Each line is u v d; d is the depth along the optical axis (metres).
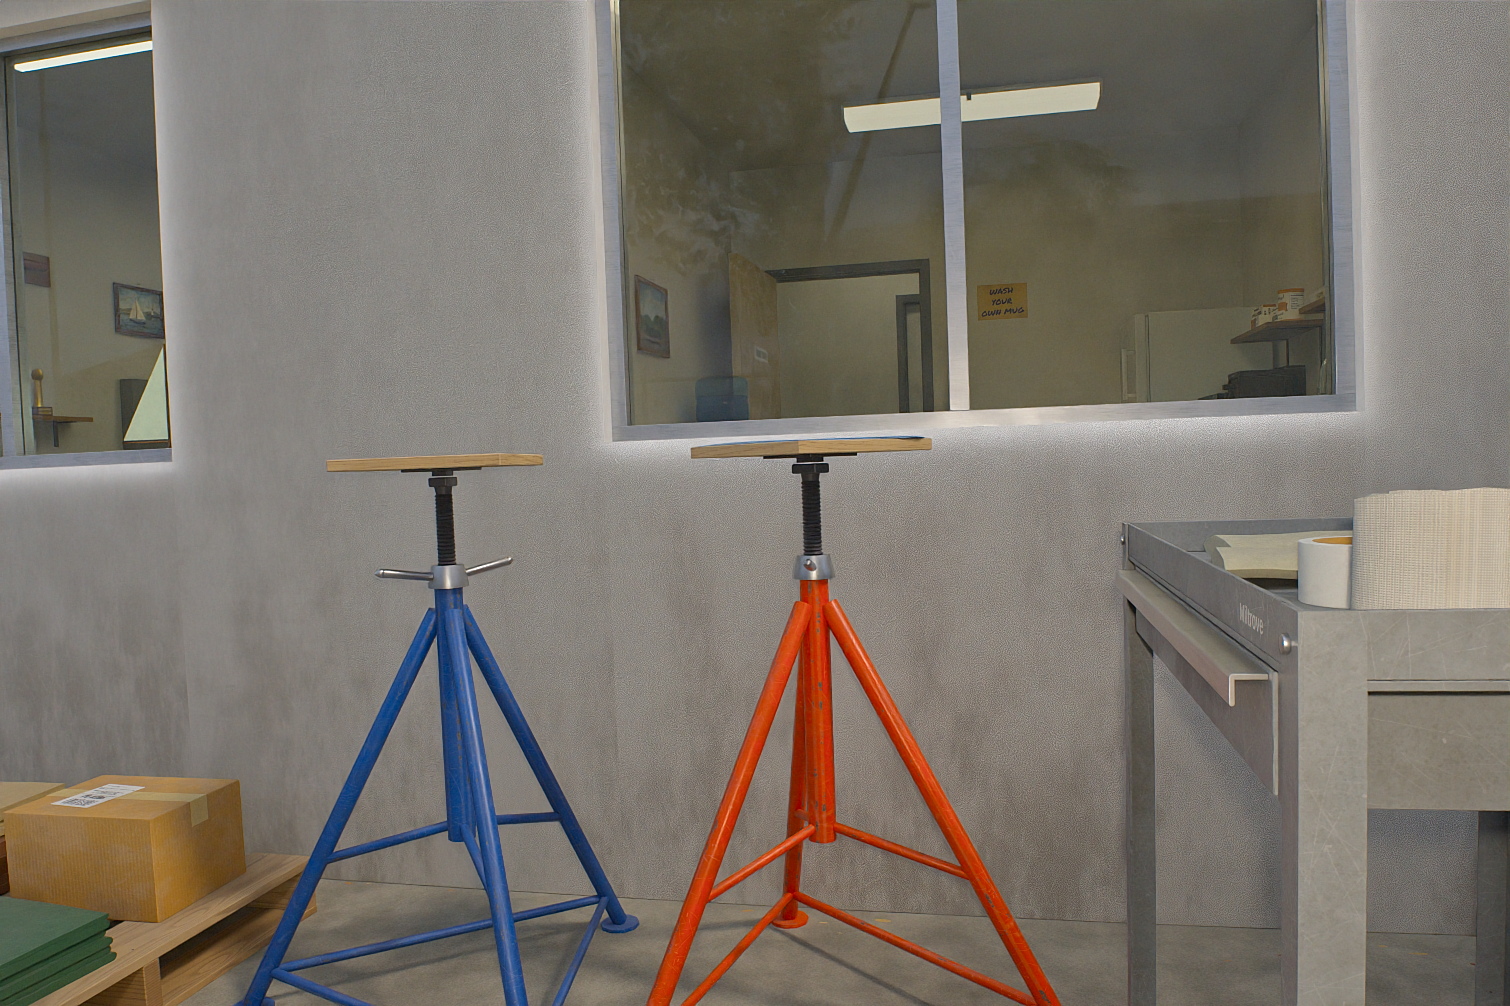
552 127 2.283
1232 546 1.107
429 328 2.370
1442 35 1.907
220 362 2.491
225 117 2.454
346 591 2.451
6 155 2.681
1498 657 0.561
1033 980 1.641
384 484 2.415
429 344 2.372
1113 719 2.101
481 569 1.857
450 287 2.354
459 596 1.813
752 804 2.269
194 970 2.005
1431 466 1.952
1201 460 2.040
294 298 2.439
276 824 2.527
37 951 1.679
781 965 1.997
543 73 2.281
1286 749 0.607
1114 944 2.024
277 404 2.463
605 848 2.347
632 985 1.938
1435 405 1.945
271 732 2.515
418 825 2.444
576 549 2.323
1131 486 2.070
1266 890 2.055
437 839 2.435
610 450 2.294
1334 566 0.836
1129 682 1.340
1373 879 2.012
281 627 2.493
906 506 2.166
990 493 2.128
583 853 2.091
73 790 2.154
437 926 2.221
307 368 2.441
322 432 2.442
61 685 2.642
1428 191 1.928
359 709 2.460
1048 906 2.148
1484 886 1.292
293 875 2.239
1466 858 1.974
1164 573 1.056
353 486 2.432
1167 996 1.818
